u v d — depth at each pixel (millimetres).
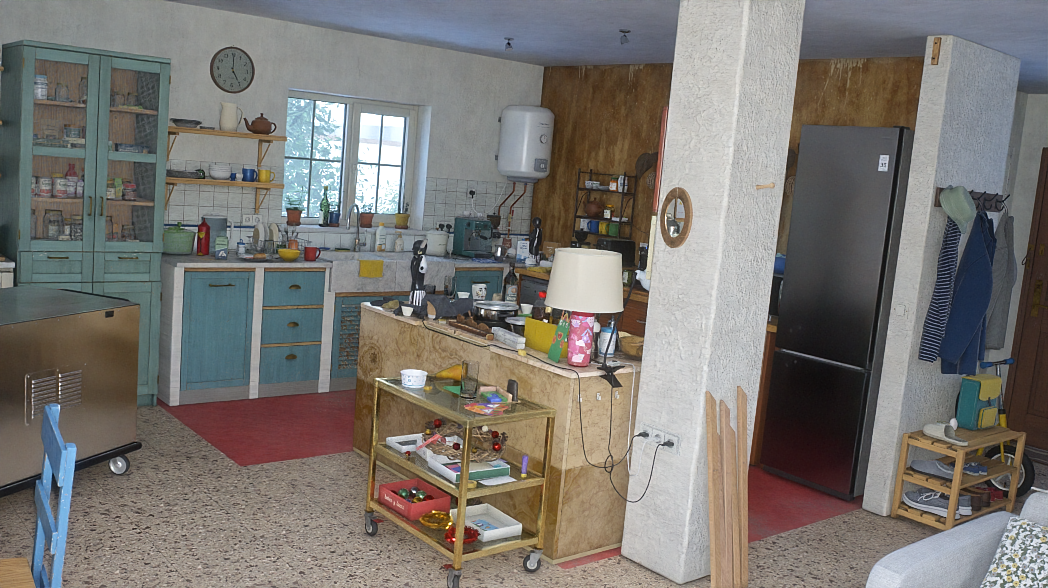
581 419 3988
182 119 5965
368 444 5180
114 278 5502
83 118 5265
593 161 7579
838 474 5161
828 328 5197
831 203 5169
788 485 5379
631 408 4107
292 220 6838
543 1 4841
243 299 6032
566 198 7833
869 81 5716
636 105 7208
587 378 3972
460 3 5135
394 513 4014
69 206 5293
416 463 4815
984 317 5020
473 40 6687
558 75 7882
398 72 7140
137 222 5963
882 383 4974
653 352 4009
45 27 5563
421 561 3935
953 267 4764
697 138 3806
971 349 4955
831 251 5174
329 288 6398
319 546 3987
